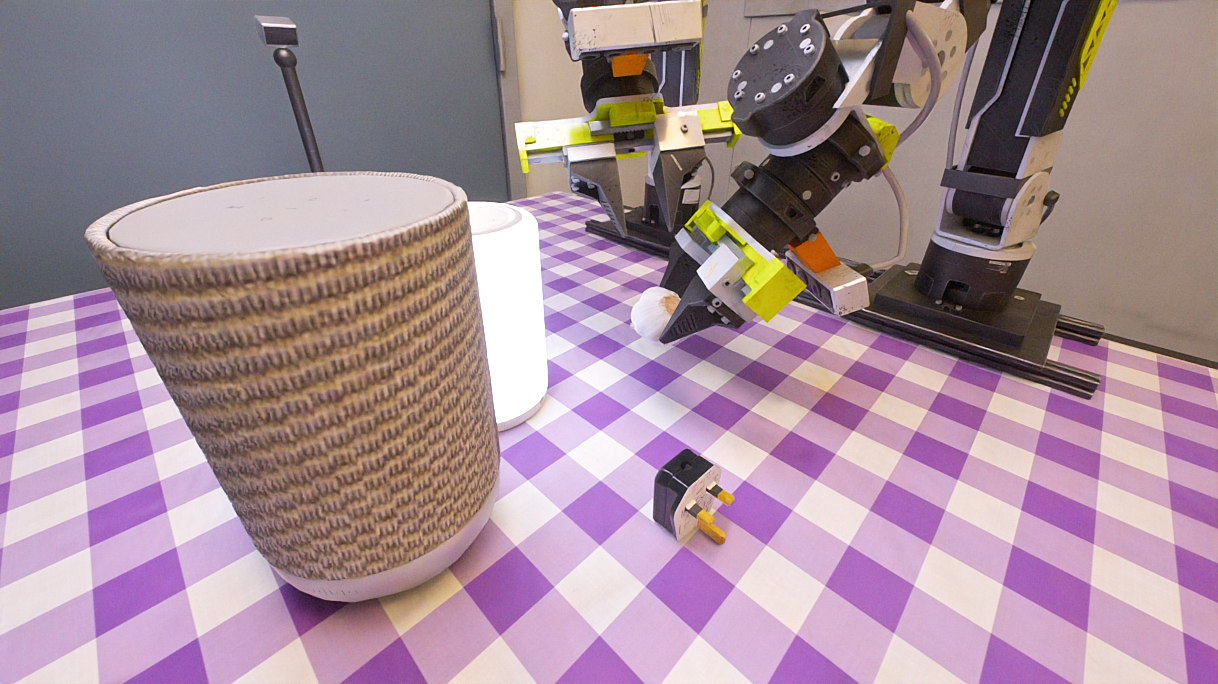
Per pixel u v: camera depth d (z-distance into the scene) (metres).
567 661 0.246
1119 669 0.245
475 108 1.079
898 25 0.259
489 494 0.278
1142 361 0.504
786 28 0.280
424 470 0.222
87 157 0.693
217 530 0.311
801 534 0.314
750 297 0.283
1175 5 0.772
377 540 0.223
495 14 1.024
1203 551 0.306
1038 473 0.363
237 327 0.160
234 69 0.770
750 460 0.372
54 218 0.691
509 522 0.319
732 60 1.325
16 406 0.419
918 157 1.093
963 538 0.312
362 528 0.217
